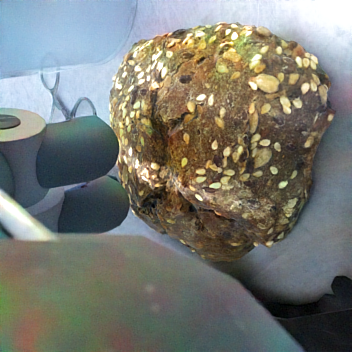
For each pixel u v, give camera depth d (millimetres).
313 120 122
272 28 139
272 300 168
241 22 147
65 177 108
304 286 154
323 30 126
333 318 134
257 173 131
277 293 165
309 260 150
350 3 119
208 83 127
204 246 159
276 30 138
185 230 154
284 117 121
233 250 158
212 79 126
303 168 136
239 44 125
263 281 169
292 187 135
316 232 145
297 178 135
